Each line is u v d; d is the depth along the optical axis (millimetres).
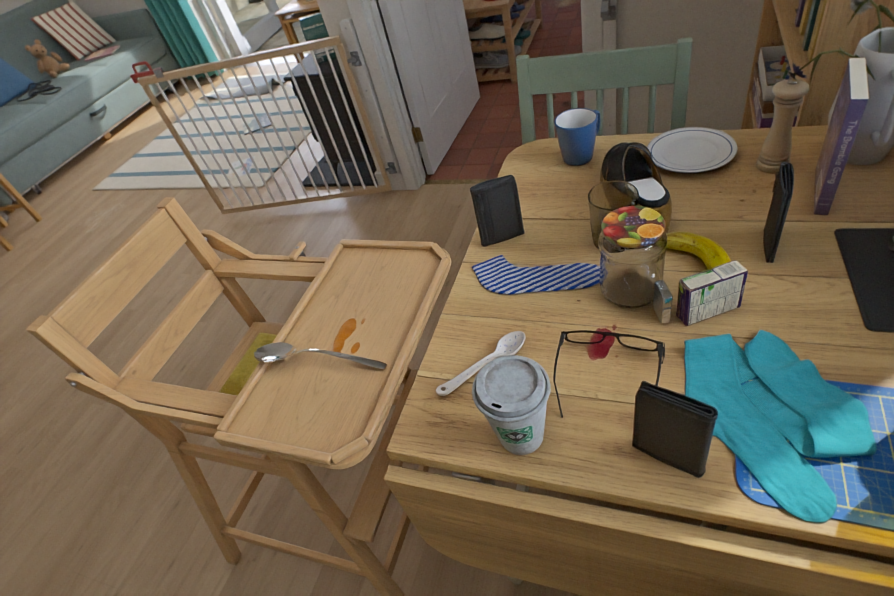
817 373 654
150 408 907
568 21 3698
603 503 1346
